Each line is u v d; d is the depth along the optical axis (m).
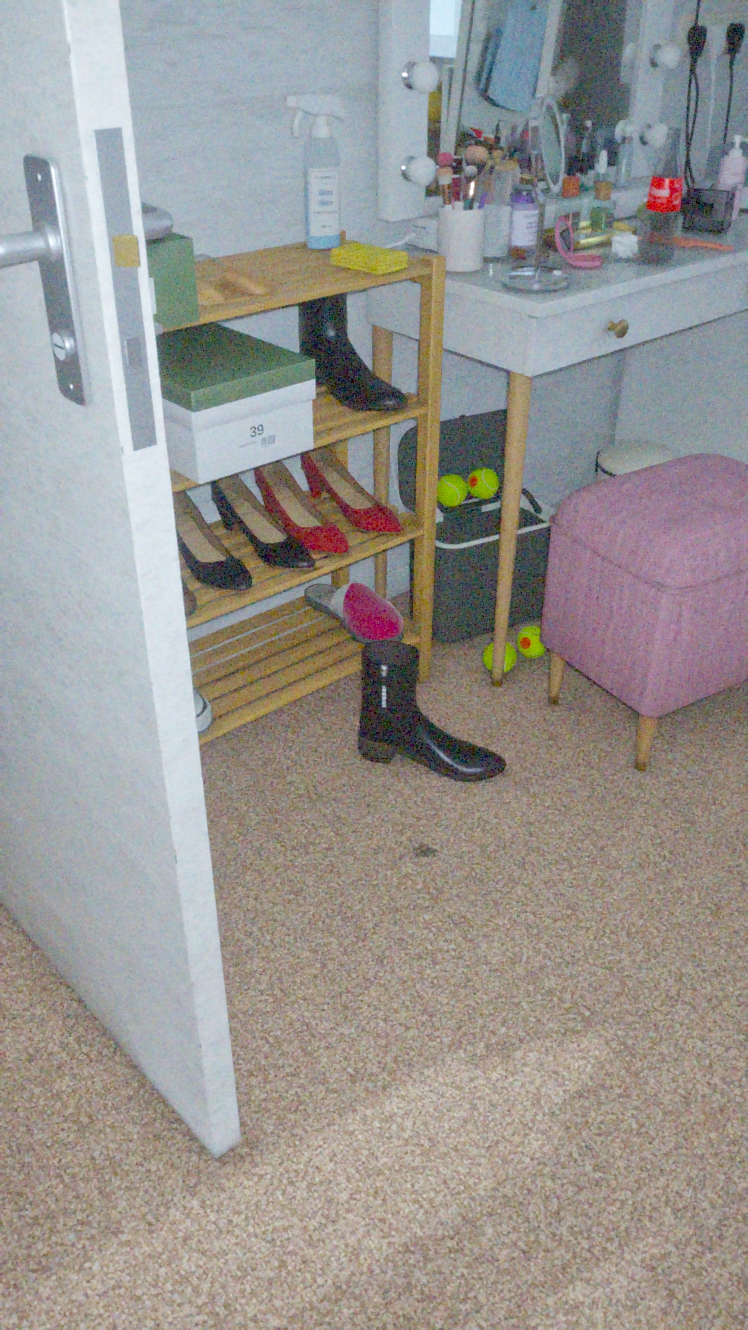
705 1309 1.160
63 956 1.478
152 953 1.182
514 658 2.158
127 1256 1.206
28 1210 1.250
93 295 0.747
